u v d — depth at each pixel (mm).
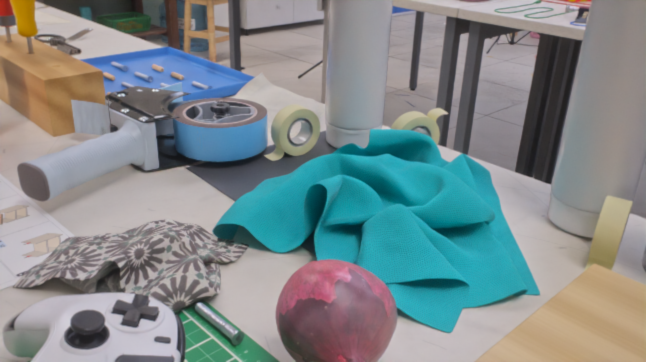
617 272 484
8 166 633
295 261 484
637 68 460
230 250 493
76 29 1273
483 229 515
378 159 560
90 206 558
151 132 612
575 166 512
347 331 328
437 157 607
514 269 462
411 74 3571
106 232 517
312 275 341
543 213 573
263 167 648
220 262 473
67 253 469
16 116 774
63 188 544
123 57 1024
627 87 467
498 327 416
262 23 4906
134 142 603
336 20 638
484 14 1641
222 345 387
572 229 532
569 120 513
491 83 3808
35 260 473
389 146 613
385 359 384
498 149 2782
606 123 484
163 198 578
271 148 697
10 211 544
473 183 578
